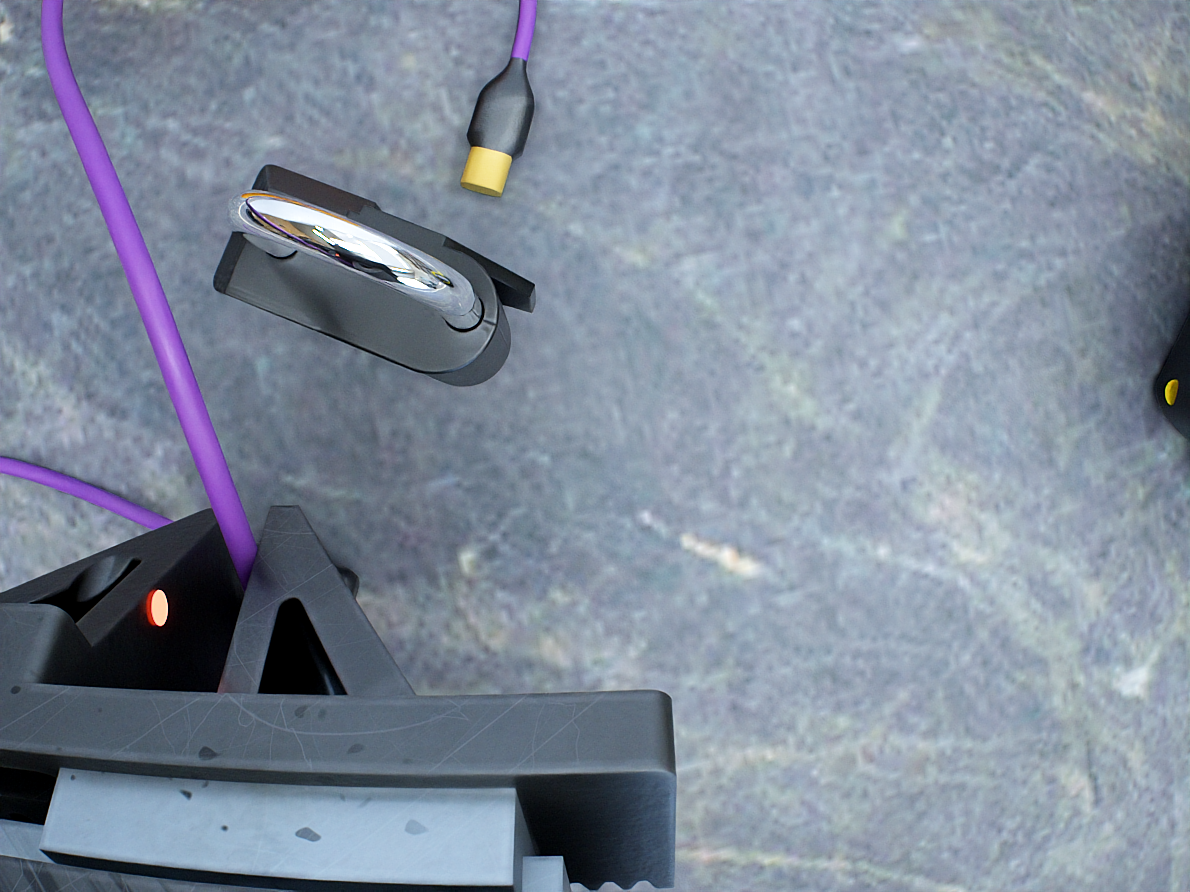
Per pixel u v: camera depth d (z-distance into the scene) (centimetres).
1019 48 21.4
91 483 20.5
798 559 21.3
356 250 11.6
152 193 20.4
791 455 21.3
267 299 15.1
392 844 6.8
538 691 21.1
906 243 21.3
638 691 7.4
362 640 11.0
